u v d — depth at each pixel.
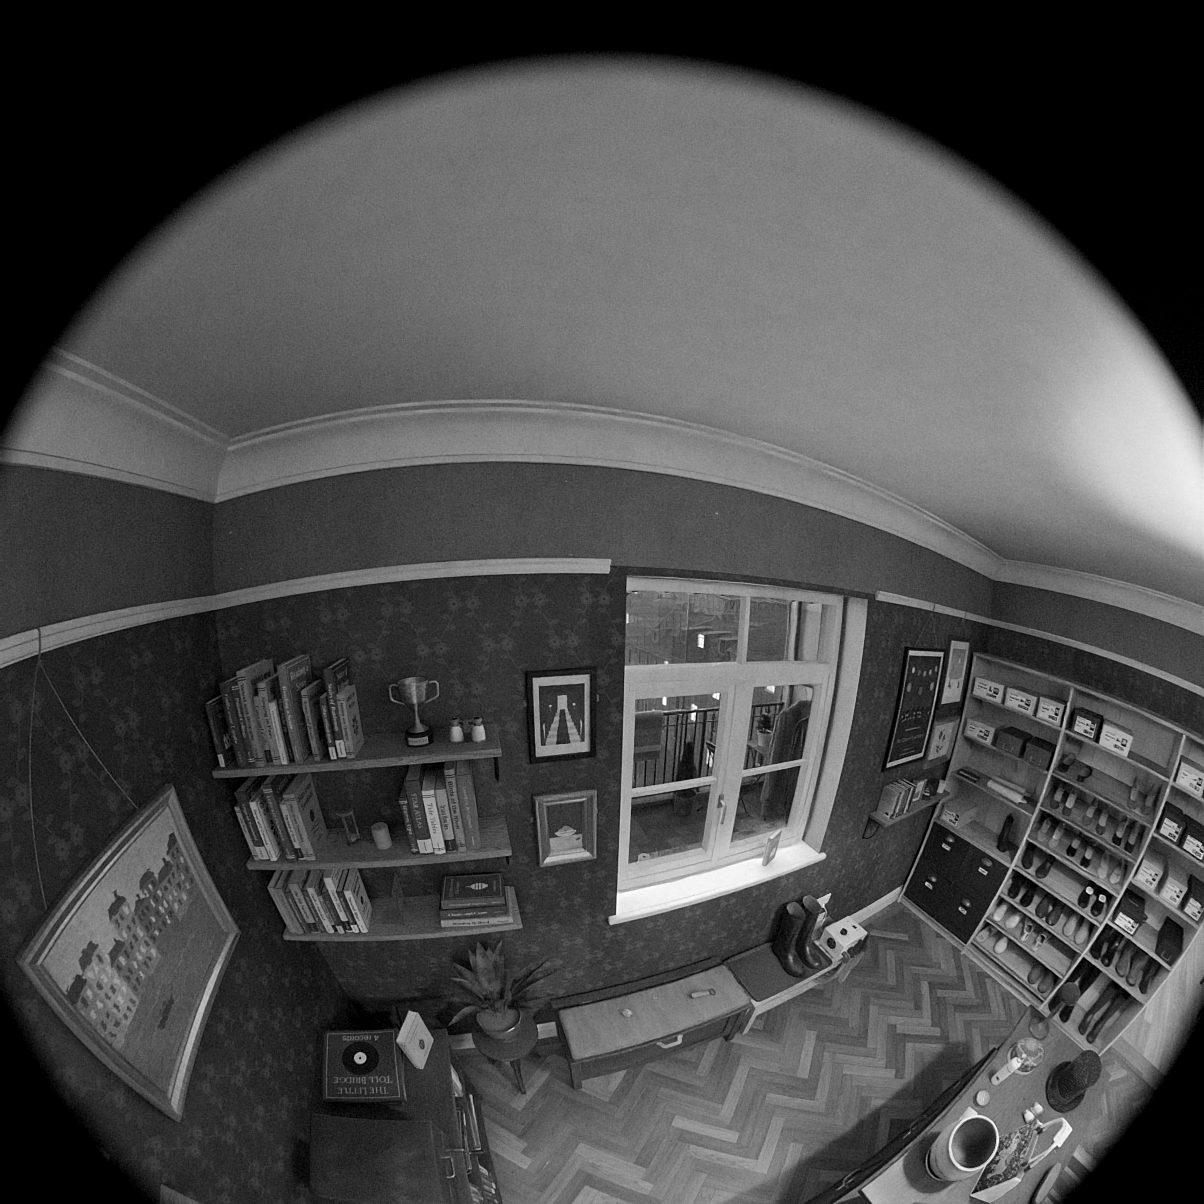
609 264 0.347
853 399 0.665
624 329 0.543
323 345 0.421
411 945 1.432
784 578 1.433
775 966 1.973
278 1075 0.645
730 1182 0.951
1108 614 1.106
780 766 1.945
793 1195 0.796
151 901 0.451
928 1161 0.408
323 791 1.153
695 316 0.479
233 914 0.790
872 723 1.854
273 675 0.935
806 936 2.000
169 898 0.520
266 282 0.191
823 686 1.873
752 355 0.587
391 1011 1.520
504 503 1.078
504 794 1.356
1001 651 2.036
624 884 1.833
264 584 0.910
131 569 0.451
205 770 0.803
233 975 0.679
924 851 2.489
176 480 0.525
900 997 1.816
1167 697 0.698
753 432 1.032
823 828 2.003
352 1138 0.565
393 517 0.991
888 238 0.157
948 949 2.062
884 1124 1.018
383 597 1.054
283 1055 0.729
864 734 1.855
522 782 1.363
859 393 0.626
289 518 0.878
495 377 0.725
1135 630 0.909
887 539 1.548
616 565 1.237
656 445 1.104
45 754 0.214
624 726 1.578
